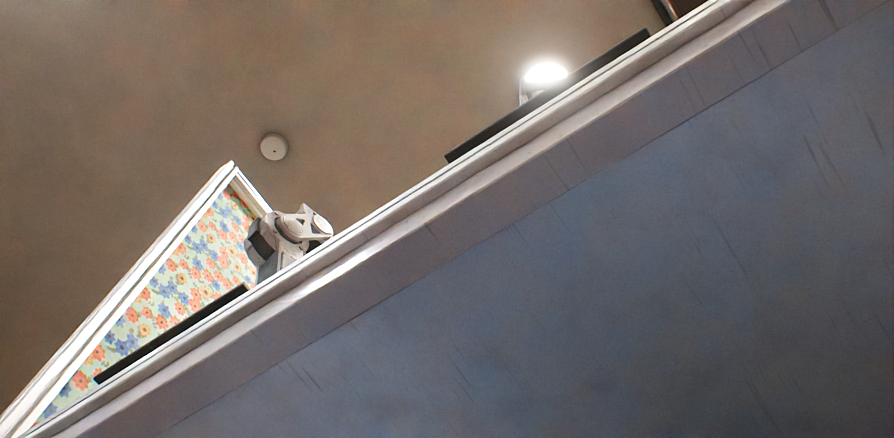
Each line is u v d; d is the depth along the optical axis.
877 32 0.549
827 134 0.579
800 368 0.657
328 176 2.738
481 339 0.659
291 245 1.021
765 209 0.604
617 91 0.560
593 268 0.629
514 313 0.648
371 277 0.595
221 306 0.713
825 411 0.673
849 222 0.605
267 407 0.695
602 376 0.668
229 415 0.700
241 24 2.546
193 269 1.406
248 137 2.695
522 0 2.480
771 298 0.633
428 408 0.689
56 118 2.697
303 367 0.677
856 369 0.655
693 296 0.635
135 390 0.676
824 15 0.508
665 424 0.685
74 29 2.575
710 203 0.604
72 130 2.711
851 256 0.616
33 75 2.641
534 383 0.674
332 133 2.676
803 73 0.562
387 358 0.670
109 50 2.597
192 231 1.474
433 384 0.679
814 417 0.676
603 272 0.630
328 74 2.598
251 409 0.697
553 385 0.674
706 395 0.671
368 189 2.750
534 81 1.022
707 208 0.605
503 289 0.640
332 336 0.664
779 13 0.508
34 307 2.994
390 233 0.607
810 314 0.637
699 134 0.583
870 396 0.665
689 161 0.591
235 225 1.637
